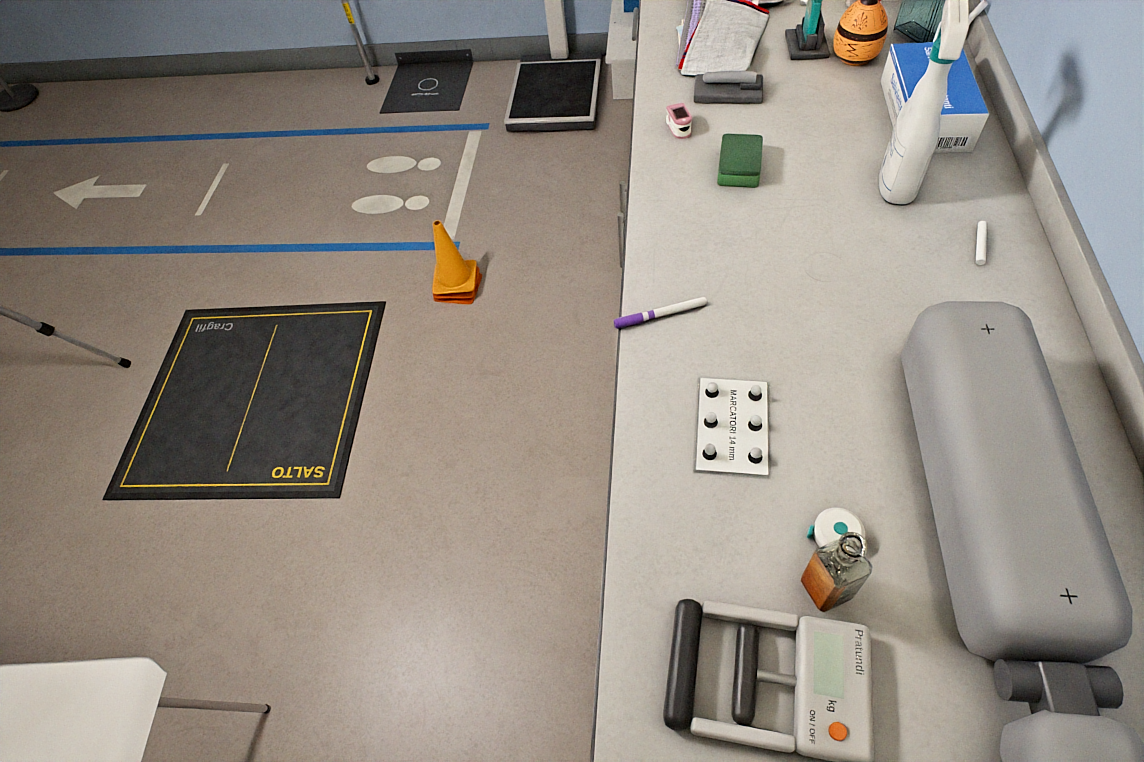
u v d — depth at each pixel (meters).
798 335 0.947
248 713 1.616
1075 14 0.966
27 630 1.781
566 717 1.547
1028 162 1.054
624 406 0.911
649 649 0.741
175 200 2.701
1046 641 0.616
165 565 1.844
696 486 0.839
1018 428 0.708
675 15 1.419
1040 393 0.729
